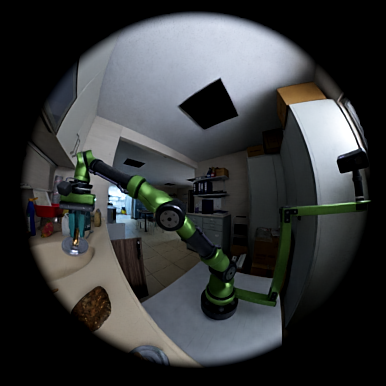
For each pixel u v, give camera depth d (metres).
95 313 0.066
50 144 0.254
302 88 0.376
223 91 0.769
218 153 2.267
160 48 0.346
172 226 0.219
